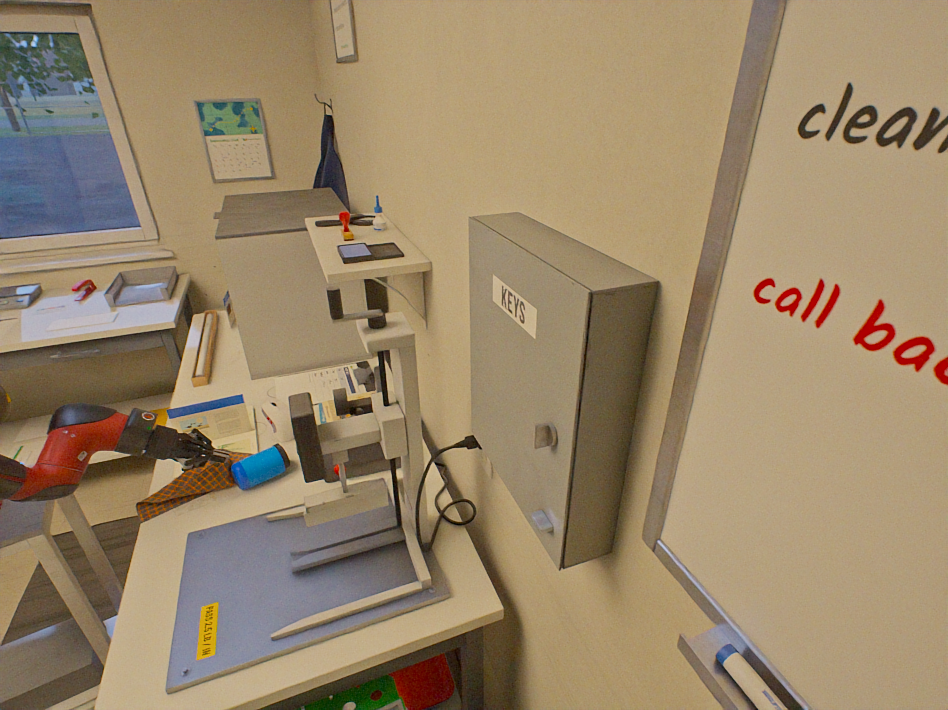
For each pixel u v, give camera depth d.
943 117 0.242
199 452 1.205
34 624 1.930
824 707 0.366
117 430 1.101
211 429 1.433
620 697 0.691
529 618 0.994
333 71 2.088
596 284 0.456
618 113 0.480
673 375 0.473
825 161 0.297
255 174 2.654
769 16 0.307
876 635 0.320
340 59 1.793
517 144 0.683
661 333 0.479
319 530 1.143
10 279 2.485
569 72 0.542
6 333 2.093
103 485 2.596
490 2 0.682
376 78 1.388
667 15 0.403
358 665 0.904
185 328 2.878
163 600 1.008
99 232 2.617
